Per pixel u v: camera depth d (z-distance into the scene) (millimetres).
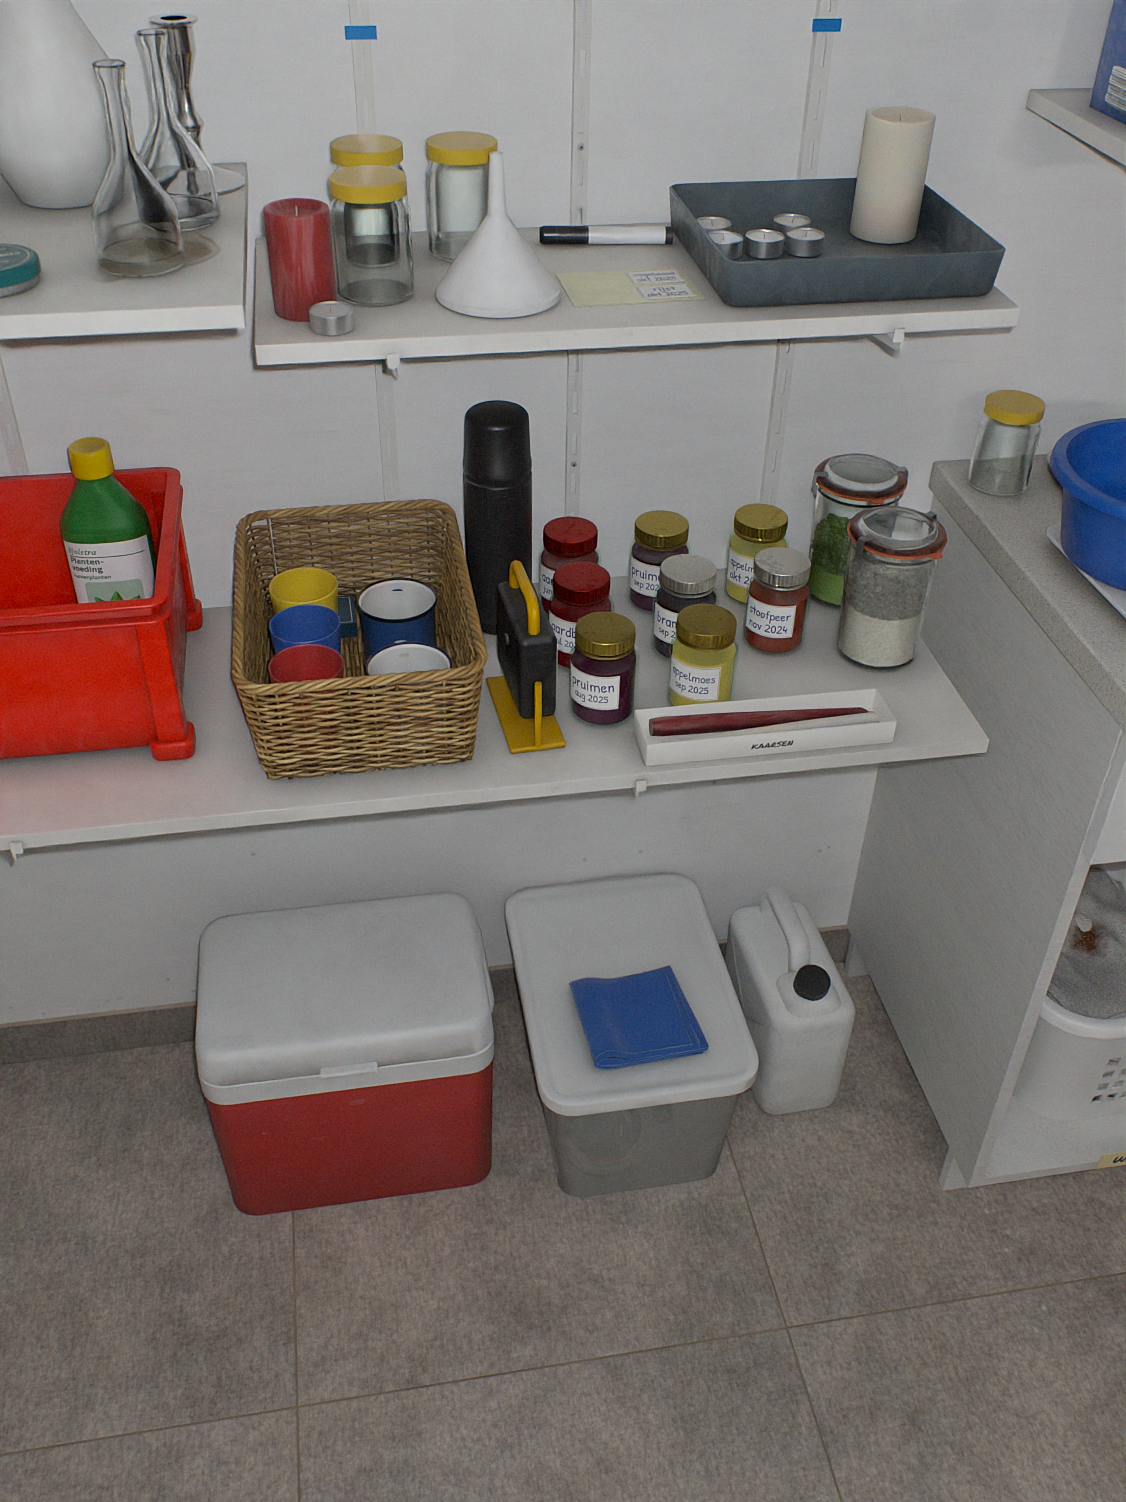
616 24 1349
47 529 1529
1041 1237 1876
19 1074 2059
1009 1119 1910
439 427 1575
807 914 2061
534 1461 1630
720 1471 1625
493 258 1229
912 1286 1816
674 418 1620
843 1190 1929
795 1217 1894
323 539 1637
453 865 1995
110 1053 2093
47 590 1572
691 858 2071
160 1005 2064
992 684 1633
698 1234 1870
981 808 1694
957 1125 1857
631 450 1636
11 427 1476
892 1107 2042
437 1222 1877
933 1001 1899
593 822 1991
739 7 1359
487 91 1366
